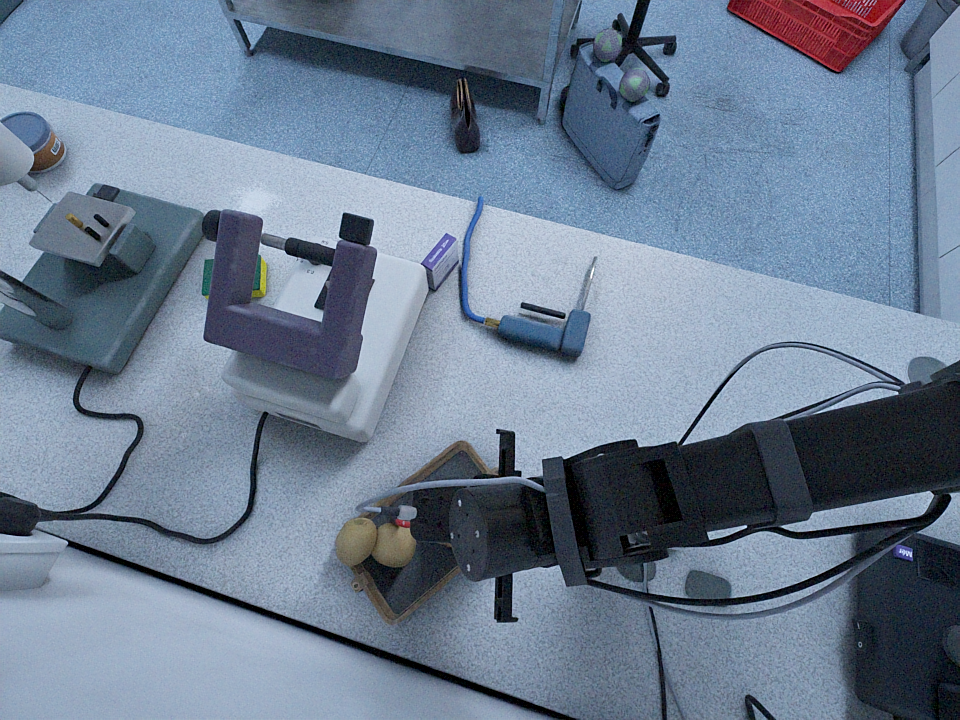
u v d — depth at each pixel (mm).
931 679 493
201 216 712
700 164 1951
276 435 629
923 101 2027
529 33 1927
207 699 326
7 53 2150
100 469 612
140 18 2236
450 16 1960
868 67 2152
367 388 574
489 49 1893
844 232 1838
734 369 494
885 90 2103
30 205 756
